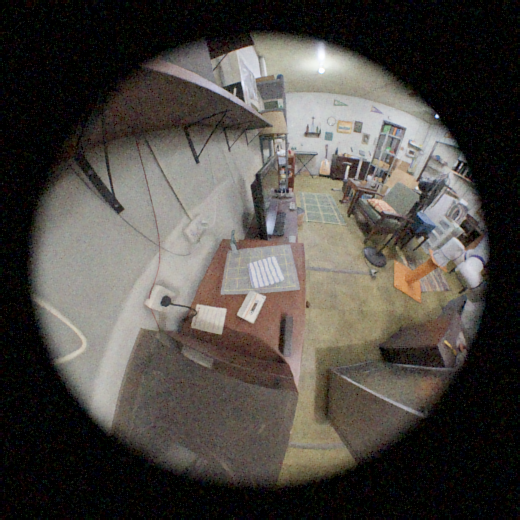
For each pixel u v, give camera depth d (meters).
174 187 0.301
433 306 0.650
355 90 0.867
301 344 0.288
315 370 0.715
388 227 1.149
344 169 2.617
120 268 0.187
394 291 0.932
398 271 1.039
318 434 0.367
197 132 0.314
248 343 0.310
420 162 1.399
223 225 0.664
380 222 1.068
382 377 0.326
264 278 0.420
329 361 0.734
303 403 0.563
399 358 0.444
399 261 1.128
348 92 1.028
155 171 0.228
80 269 0.101
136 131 0.120
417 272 0.777
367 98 0.991
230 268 0.481
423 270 0.697
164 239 0.311
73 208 0.076
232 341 0.317
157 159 0.215
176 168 0.292
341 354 0.744
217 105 0.163
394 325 0.737
